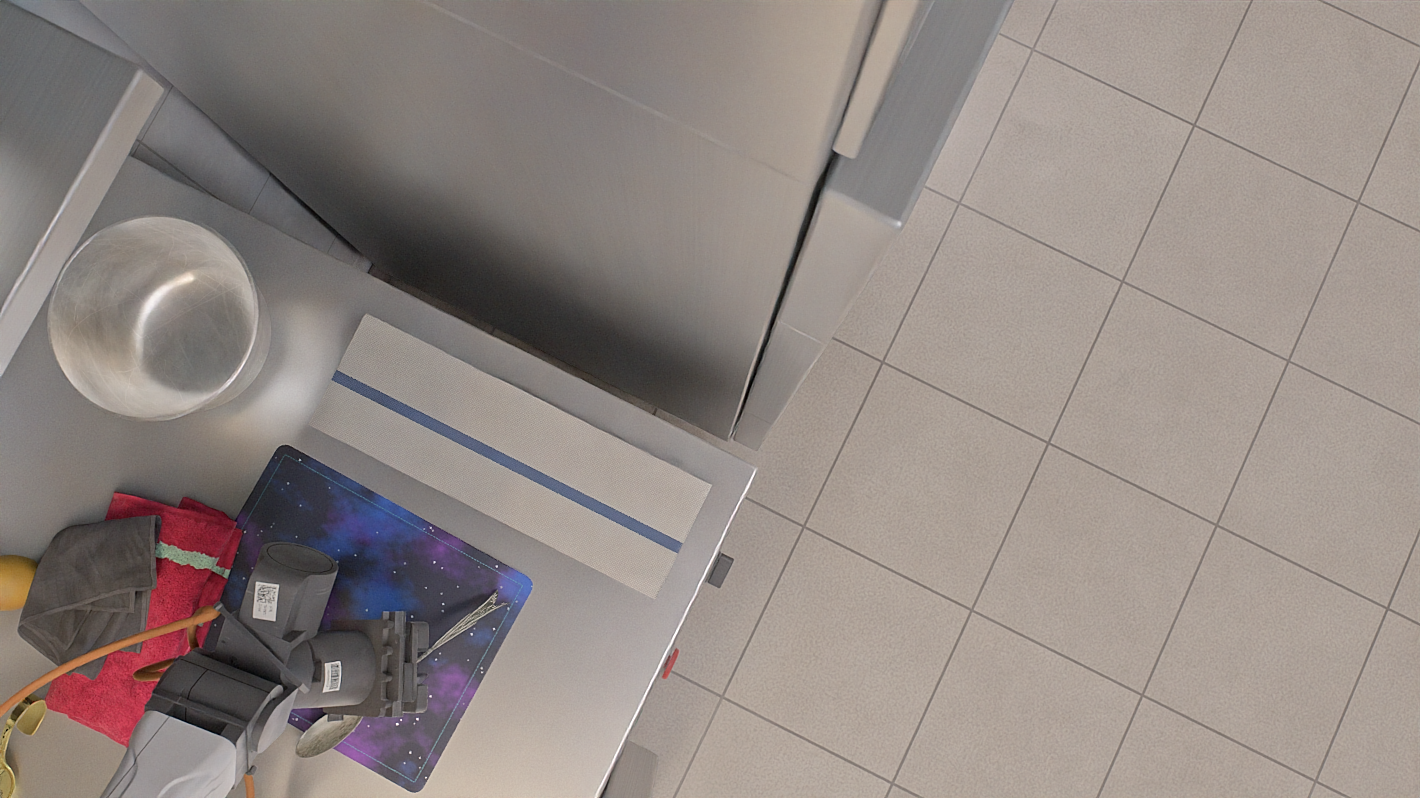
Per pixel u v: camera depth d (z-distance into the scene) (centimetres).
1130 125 221.1
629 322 126.4
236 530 116.3
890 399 214.7
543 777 114.4
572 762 114.6
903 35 43.5
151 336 118.6
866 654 209.2
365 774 114.3
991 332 216.2
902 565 211.1
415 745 114.4
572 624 116.1
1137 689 208.8
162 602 112.0
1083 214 219.0
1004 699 208.5
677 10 46.4
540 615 116.2
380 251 174.4
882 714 208.0
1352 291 217.6
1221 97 221.8
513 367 119.1
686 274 90.8
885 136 59.6
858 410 214.4
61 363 107.5
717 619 209.8
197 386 118.1
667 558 115.9
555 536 116.1
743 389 133.3
